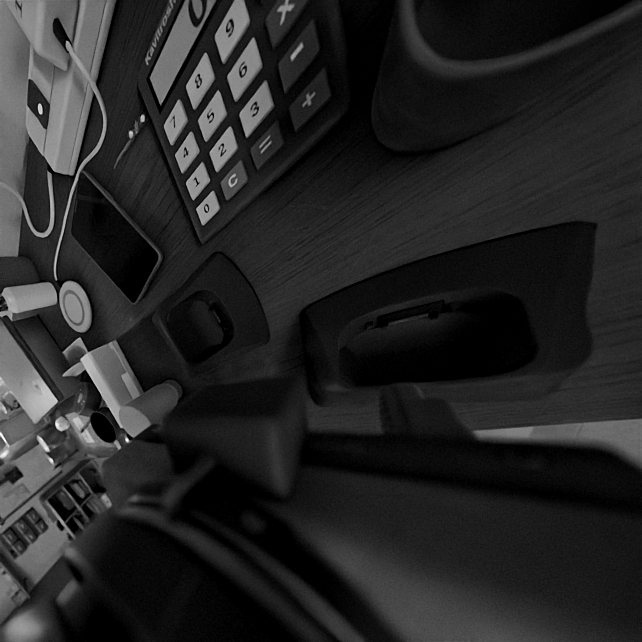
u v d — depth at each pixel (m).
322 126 0.124
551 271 0.100
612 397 0.117
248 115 0.137
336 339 0.154
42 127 0.215
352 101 0.115
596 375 0.116
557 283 0.098
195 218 0.187
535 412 0.135
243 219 0.177
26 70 0.228
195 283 0.201
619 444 0.475
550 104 0.093
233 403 0.052
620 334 0.107
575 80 0.088
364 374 0.144
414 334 0.137
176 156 0.171
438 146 0.108
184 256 0.221
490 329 0.115
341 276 0.158
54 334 0.485
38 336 0.477
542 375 0.094
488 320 0.117
